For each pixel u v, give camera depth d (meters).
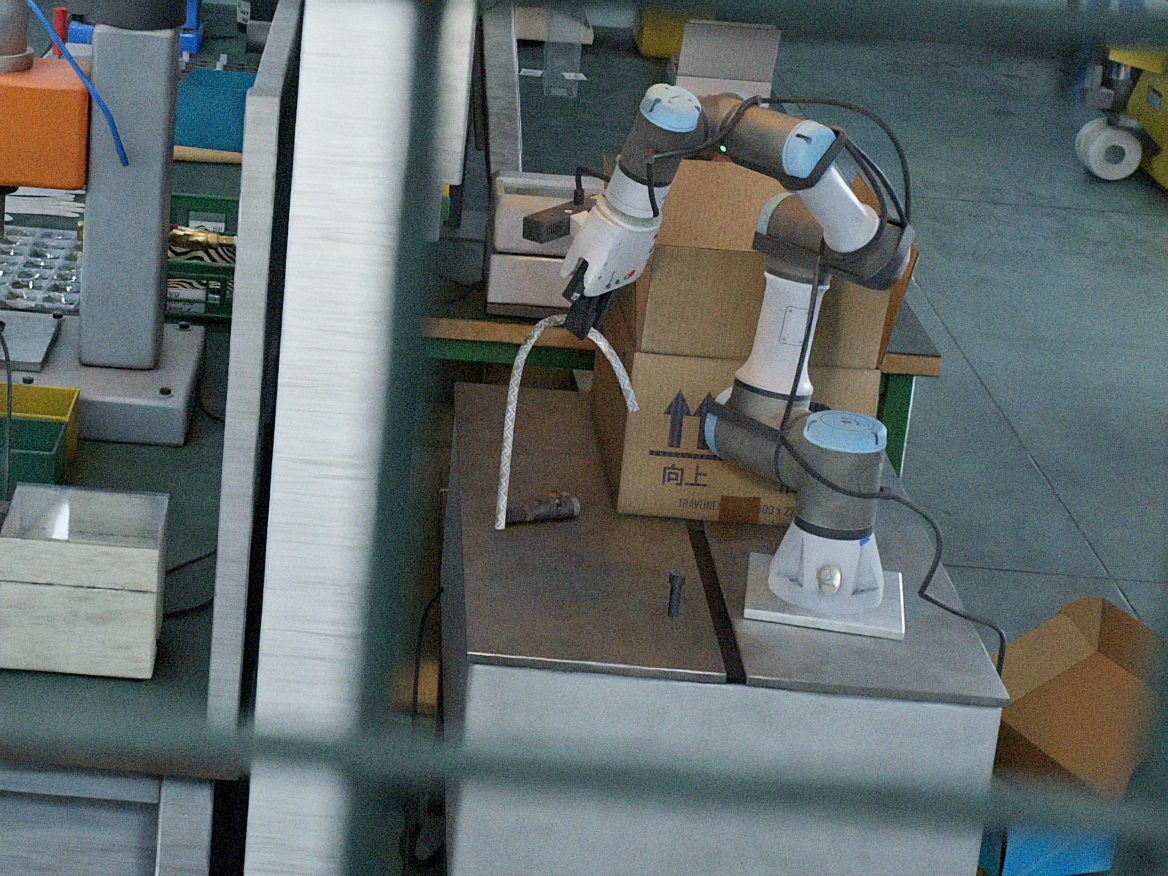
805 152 2.691
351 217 2.244
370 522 0.192
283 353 2.282
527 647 2.766
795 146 2.693
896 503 3.259
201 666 2.553
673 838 2.793
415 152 0.183
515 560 2.998
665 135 2.737
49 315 3.431
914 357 3.646
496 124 3.837
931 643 2.844
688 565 3.017
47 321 3.356
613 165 4.631
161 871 2.478
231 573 2.363
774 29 0.177
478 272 3.905
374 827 0.198
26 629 2.494
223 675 2.391
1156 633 0.191
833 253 2.867
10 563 2.474
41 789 2.473
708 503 3.151
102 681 2.507
